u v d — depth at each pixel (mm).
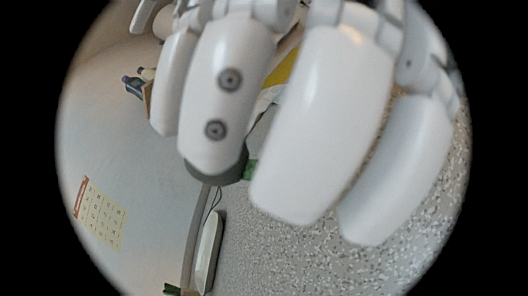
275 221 111
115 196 188
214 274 127
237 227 161
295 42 956
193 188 448
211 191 437
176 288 110
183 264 227
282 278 59
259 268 83
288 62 407
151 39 565
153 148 396
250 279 78
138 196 267
